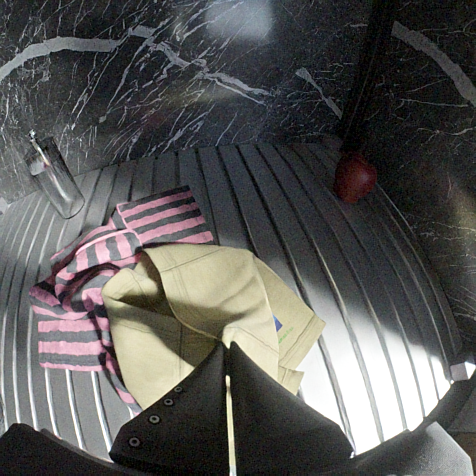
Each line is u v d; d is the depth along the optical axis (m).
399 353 0.176
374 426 0.121
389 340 0.189
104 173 0.349
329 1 0.150
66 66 0.159
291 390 0.157
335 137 0.425
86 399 0.128
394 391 0.151
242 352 0.092
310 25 0.203
